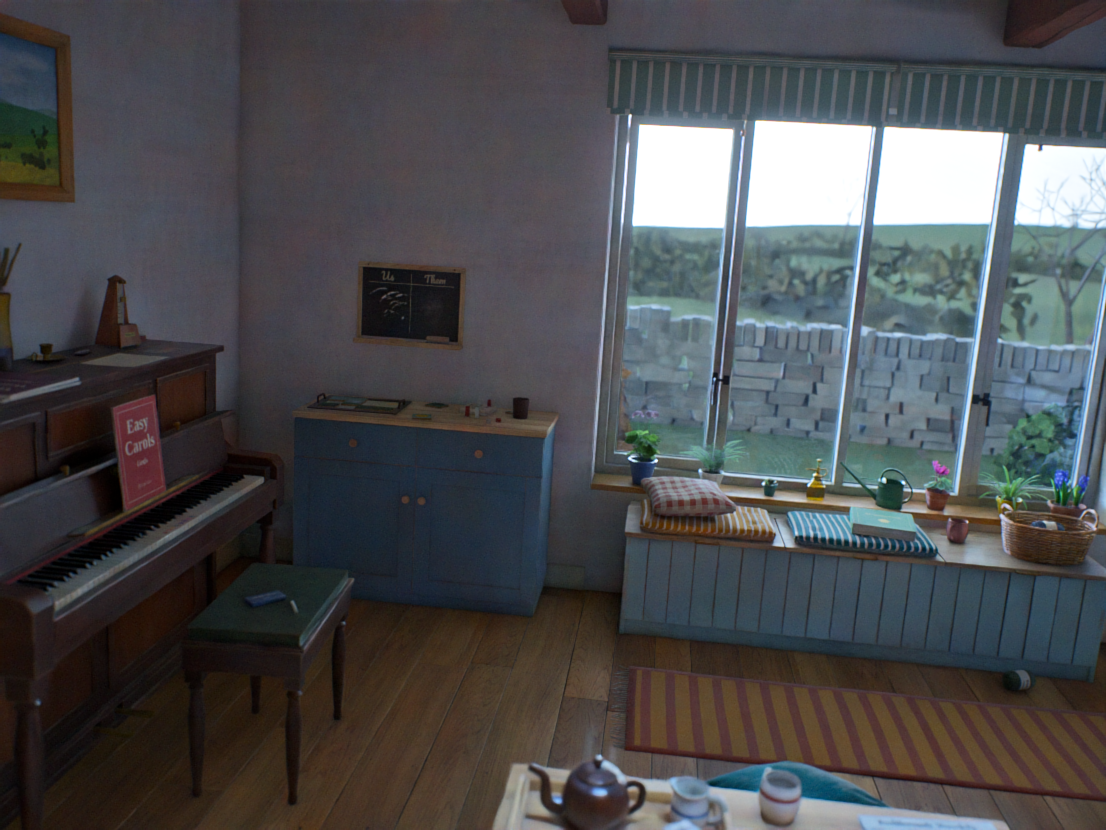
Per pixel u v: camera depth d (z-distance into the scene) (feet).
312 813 9.073
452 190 14.265
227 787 9.407
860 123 13.356
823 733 11.092
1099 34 12.922
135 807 9.001
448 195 14.284
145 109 11.856
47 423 8.484
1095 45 12.951
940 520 14.287
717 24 13.446
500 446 13.359
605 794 6.416
